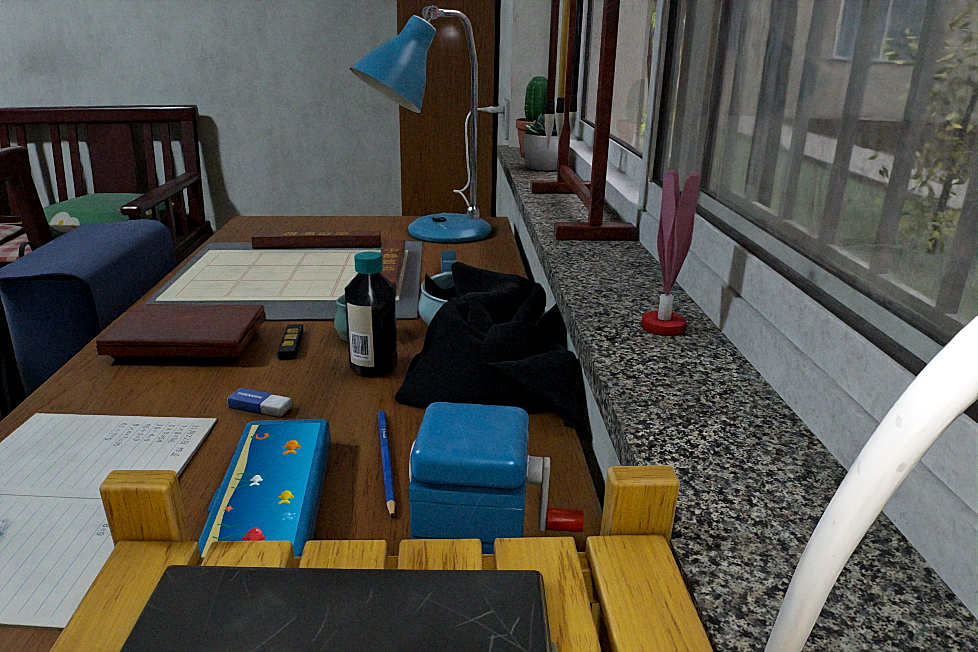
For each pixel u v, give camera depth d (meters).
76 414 0.659
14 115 2.412
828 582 0.087
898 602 0.302
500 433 0.431
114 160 2.493
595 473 0.638
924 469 0.337
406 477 0.578
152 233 1.089
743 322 0.545
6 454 0.585
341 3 2.407
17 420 0.645
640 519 0.335
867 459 0.071
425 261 1.127
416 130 1.890
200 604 0.277
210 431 0.637
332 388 0.720
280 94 2.519
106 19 2.384
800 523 0.354
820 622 0.292
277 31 2.433
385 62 1.086
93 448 0.599
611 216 0.961
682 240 0.558
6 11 2.352
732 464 0.404
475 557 0.320
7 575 0.453
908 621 0.291
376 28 2.446
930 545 0.324
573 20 0.995
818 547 0.084
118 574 0.303
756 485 0.385
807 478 0.391
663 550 0.326
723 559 0.329
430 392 0.690
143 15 2.386
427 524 0.429
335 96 2.532
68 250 0.979
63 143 2.546
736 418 0.453
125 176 2.510
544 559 0.320
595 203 0.830
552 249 0.807
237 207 2.678
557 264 0.754
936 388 0.061
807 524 0.353
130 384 0.719
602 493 0.608
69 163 2.576
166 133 2.477
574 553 0.324
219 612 0.273
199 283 1.001
